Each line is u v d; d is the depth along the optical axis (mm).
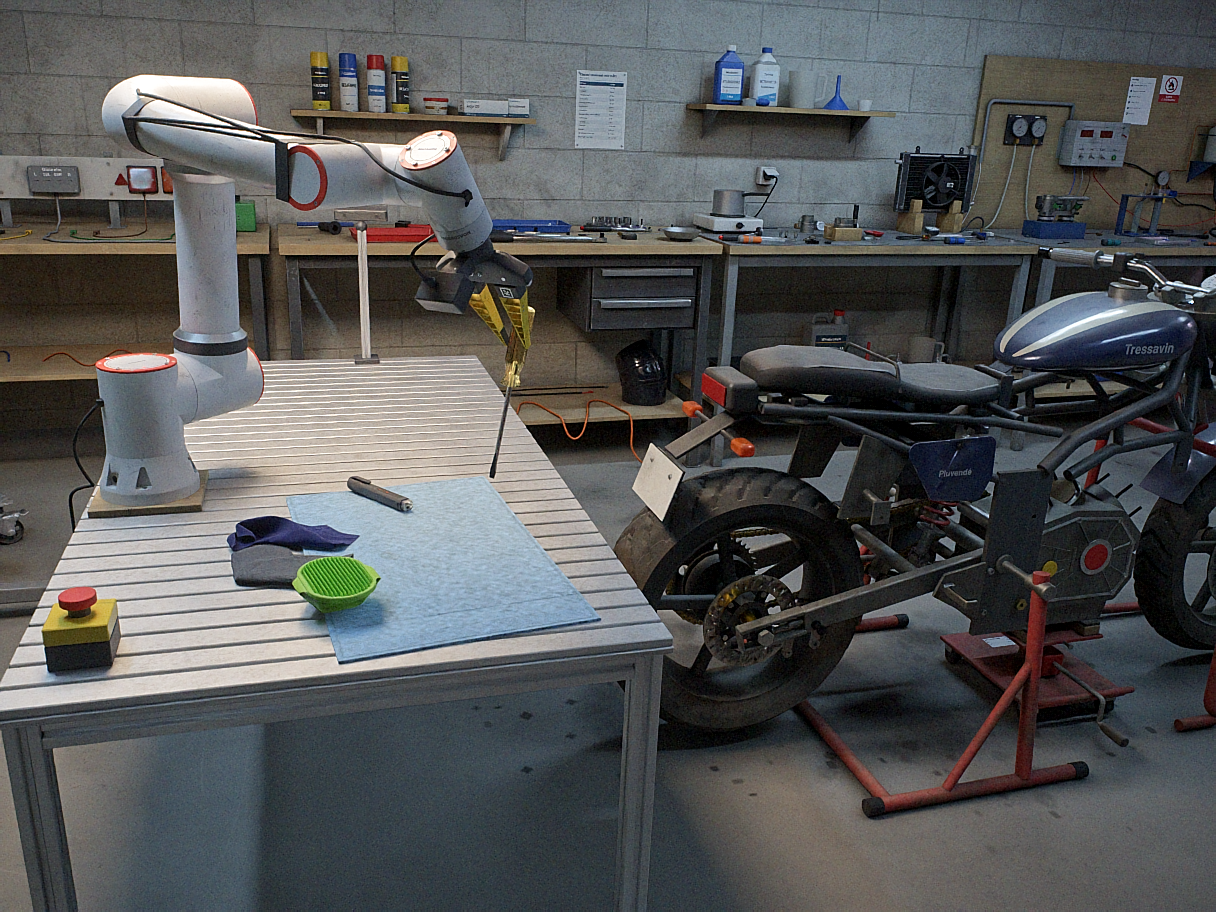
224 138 1337
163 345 3898
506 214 4189
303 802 2114
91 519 1576
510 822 2081
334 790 2154
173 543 1505
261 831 2026
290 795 2133
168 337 3962
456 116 3839
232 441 1952
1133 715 2553
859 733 2430
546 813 2112
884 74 4472
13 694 1119
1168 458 2632
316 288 4065
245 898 1857
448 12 3879
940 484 2146
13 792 1129
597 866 1971
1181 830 2142
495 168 4117
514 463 1897
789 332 4747
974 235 4362
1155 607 2668
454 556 1492
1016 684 2184
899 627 2943
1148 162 4997
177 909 1825
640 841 1406
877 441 2134
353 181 1299
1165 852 2075
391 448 1949
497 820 2085
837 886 1946
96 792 2117
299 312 3535
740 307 4632
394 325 4202
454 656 1233
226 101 1559
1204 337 2436
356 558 1472
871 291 4803
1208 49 4914
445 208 1339
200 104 1517
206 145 1349
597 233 4053
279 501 1675
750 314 4658
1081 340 2223
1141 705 2599
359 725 2379
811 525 2201
